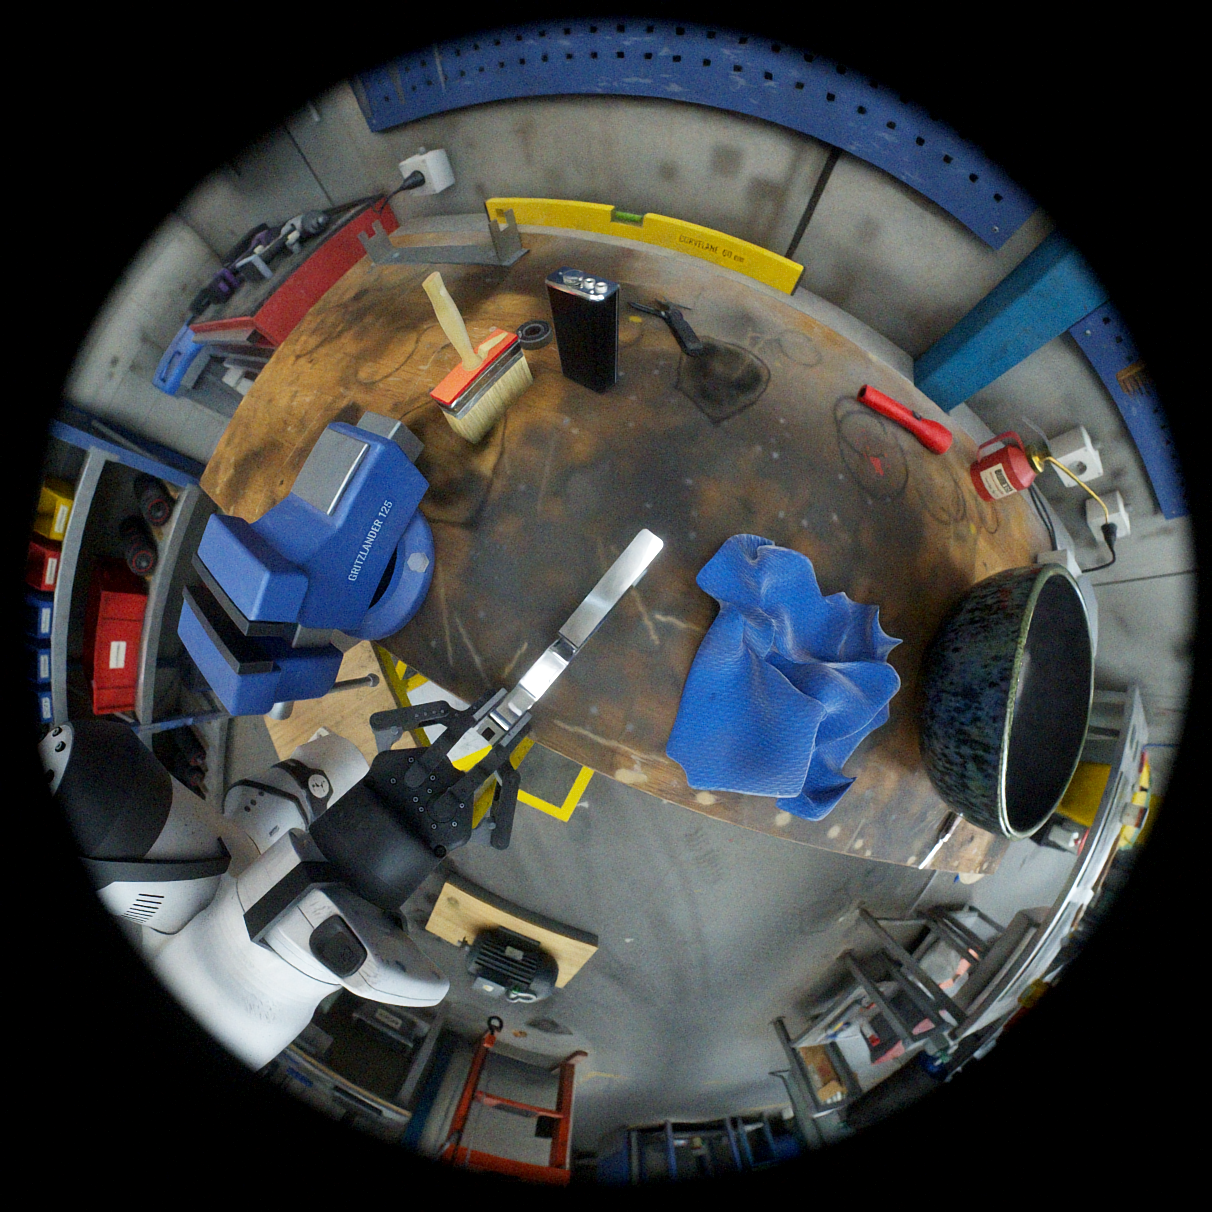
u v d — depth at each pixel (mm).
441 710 208
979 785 156
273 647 187
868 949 991
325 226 307
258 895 68
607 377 297
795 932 1035
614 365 289
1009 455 239
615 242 355
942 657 230
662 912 1068
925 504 312
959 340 227
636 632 301
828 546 307
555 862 1097
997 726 148
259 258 235
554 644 267
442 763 190
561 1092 666
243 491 323
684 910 1067
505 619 303
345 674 460
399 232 379
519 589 305
